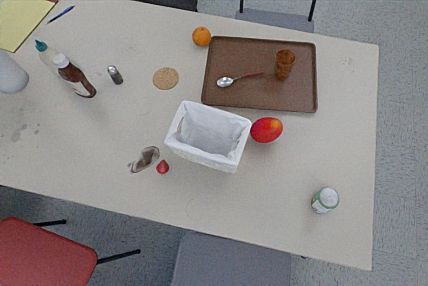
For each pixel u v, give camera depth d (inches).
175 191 40.45
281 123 41.09
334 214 39.61
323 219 39.32
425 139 76.08
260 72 48.02
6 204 67.47
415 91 81.94
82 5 53.87
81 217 66.63
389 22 92.04
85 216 66.74
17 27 51.12
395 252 64.91
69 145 42.86
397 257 64.50
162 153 42.64
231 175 41.52
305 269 63.18
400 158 73.84
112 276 61.94
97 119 44.64
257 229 38.64
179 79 47.81
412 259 64.40
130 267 62.69
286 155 42.88
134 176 41.19
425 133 76.77
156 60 49.24
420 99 80.92
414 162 73.48
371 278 62.72
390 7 94.63
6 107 45.16
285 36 51.85
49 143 42.93
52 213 66.86
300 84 47.69
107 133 43.74
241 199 40.18
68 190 40.23
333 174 41.86
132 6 54.01
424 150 74.84
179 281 46.14
